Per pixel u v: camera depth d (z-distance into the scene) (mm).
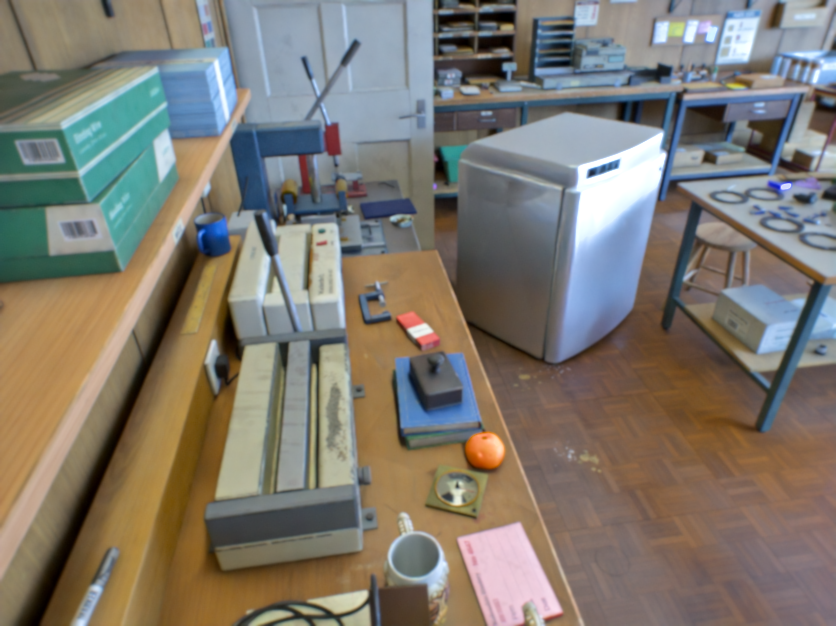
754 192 2449
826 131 5895
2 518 322
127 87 638
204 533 892
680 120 4068
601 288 2575
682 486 2065
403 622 661
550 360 2634
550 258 2388
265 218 1009
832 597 1708
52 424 386
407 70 2633
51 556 760
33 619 710
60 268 560
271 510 775
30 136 494
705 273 3408
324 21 2462
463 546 853
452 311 1430
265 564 835
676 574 1777
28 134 493
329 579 821
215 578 827
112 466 883
